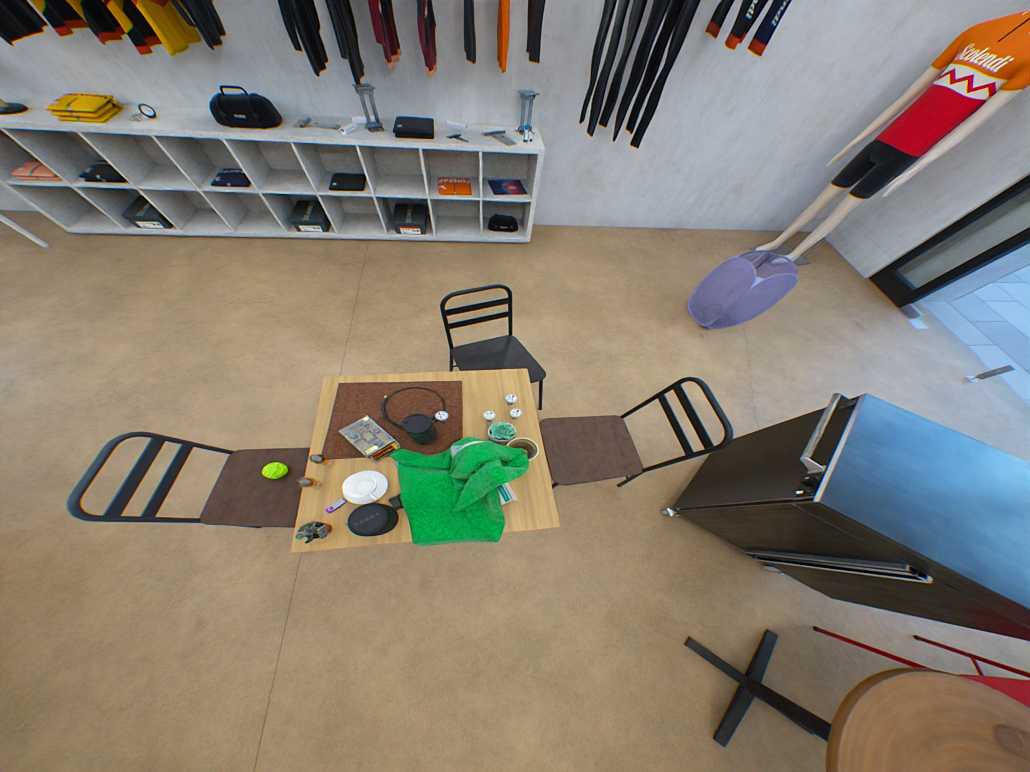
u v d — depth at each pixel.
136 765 1.094
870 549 0.903
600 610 1.423
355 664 1.270
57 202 2.343
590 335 2.292
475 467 0.854
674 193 2.778
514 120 2.202
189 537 1.460
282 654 1.271
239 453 1.244
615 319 2.395
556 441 1.365
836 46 1.944
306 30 1.528
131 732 1.133
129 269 2.316
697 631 1.407
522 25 1.782
